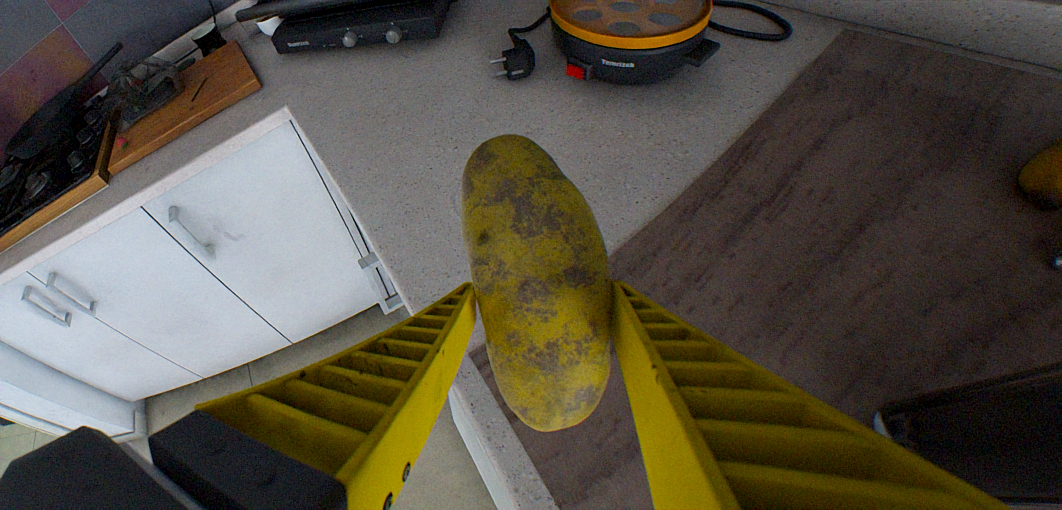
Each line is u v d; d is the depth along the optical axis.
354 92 0.517
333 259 0.857
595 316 0.067
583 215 0.081
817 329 0.077
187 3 1.053
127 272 0.772
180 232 0.674
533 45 0.377
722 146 0.169
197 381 1.222
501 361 0.082
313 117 0.526
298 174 0.694
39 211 0.735
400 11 0.505
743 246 0.127
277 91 0.637
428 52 0.488
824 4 0.138
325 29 0.602
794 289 0.094
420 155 0.370
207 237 0.747
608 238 0.199
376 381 0.066
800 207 0.110
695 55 0.192
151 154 0.719
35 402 0.895
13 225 0.750
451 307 0.095
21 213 0.767
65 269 0.743
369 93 0.496
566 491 0.118
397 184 0.361
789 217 0.113
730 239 0.135
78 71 1.108
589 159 0.247
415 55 0.500
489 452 0.160
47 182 0.815
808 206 0.106
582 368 0.064
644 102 0.239
